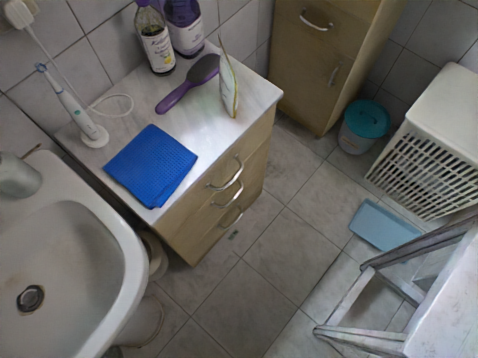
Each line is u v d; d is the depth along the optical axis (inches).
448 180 52.89
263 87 32.52
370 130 59.69
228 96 28.62
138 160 28.92
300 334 54.13
